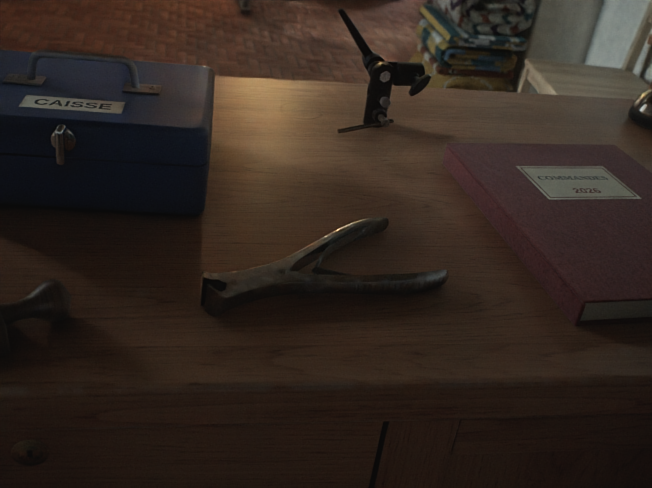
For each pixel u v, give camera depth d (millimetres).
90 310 556
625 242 684
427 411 539
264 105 955
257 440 566
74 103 669
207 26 4412
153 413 503
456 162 820
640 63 2991
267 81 1035
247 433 560
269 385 508
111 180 663
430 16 3416
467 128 961
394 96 1037
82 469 555
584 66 2918
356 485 607
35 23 4108
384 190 781
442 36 3223
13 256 606
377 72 895
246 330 555
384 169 826
